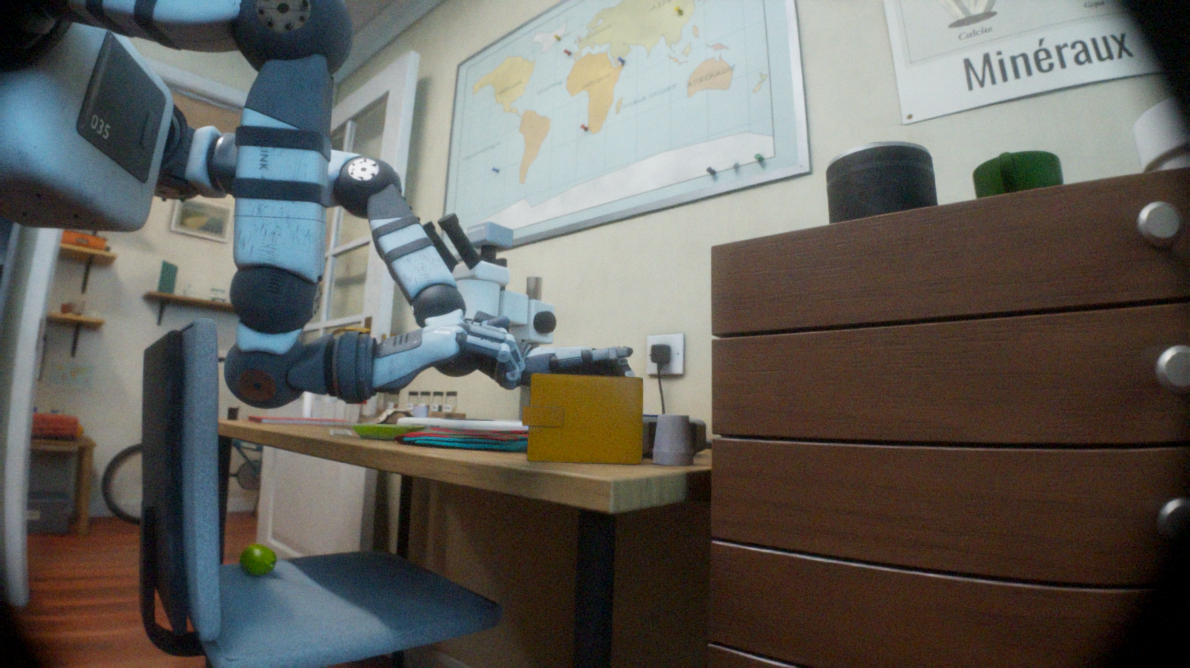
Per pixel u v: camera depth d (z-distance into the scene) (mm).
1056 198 339
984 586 334
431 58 1973
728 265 501
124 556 2261
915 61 871
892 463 387
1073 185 333
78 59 453
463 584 1422
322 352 445
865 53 934
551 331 1055
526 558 1289
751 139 1056
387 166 758
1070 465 314
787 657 411
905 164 528
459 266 981
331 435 851
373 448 673
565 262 1353
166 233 3361
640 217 1219
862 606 383
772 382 457
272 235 406
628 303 1204
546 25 1538
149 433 793
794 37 1023
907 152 531
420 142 1919
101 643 1383
